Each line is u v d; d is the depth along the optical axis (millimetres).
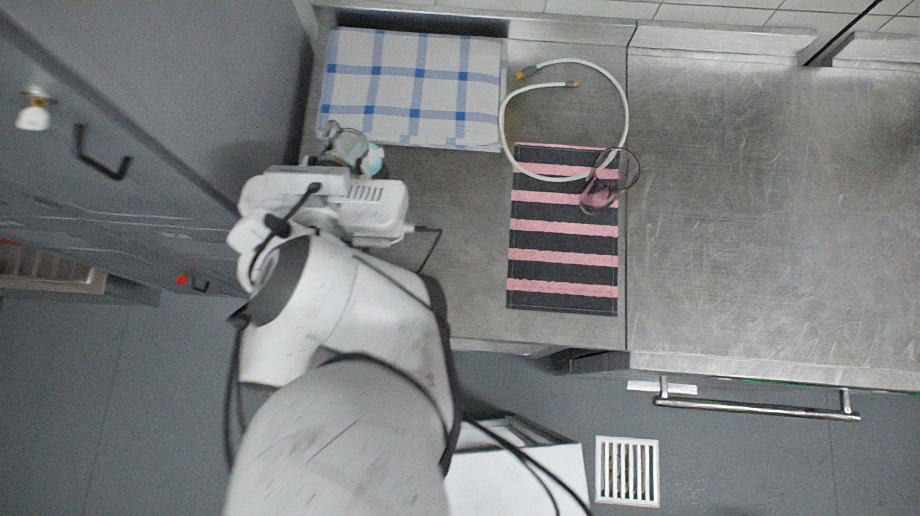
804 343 913
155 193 750
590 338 913
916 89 1025
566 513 824
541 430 1141
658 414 1752
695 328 918
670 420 1748
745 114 1012
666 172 984
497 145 974
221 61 752
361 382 298
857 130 1005
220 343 1799
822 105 1017
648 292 932
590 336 914
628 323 919
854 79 1029
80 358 1786
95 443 1725
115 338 1802
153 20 593
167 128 633
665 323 920
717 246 952
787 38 991
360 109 981
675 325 919
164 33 614
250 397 1759
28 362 1783
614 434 1737
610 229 956
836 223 963
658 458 1722
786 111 1014
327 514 215
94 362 1783
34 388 1763
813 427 1745
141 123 584
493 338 912
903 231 960
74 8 479
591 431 1738
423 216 963
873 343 914
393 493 230
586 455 1721
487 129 973
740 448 1729
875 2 888
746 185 979
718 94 1021
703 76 1030
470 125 973
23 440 1726
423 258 945
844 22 969
